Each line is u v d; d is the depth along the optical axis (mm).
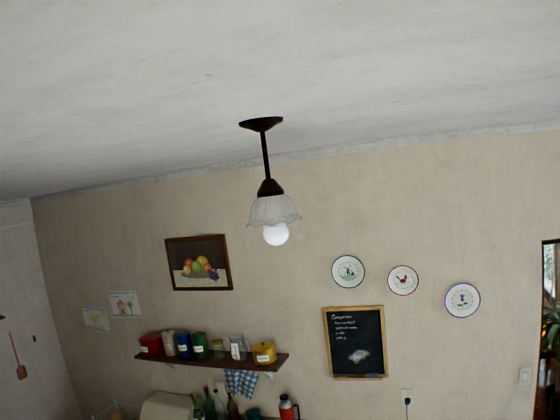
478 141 1985
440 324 2142
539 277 1933
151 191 2681
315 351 2407
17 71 316
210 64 436
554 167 1856
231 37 359
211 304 2615
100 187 2818
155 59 384
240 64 454
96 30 280
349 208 2253
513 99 995
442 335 2143
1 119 463
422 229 2131
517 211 1949
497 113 1357
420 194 2117
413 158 2110
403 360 2231
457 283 2070
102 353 3041
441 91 795
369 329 2271
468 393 2115
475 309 2051
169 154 1432
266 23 336
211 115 769
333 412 2411
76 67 352
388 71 577
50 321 3188
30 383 2827
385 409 2295
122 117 639
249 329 2541
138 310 2835
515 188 1942
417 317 2183
